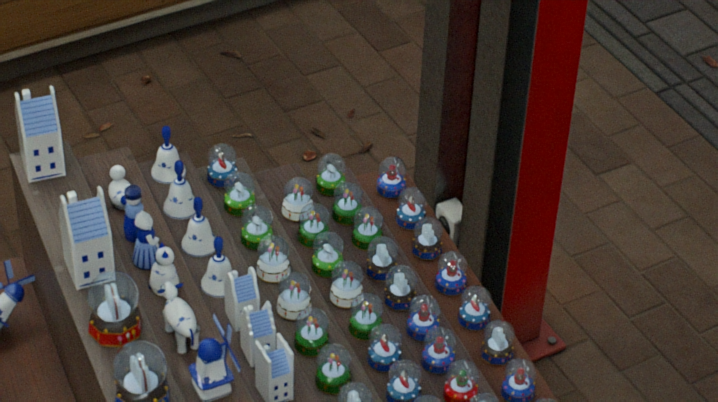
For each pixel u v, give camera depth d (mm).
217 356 1938
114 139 3718
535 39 2717
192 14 4051
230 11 4107
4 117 3770
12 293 2264
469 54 2823
